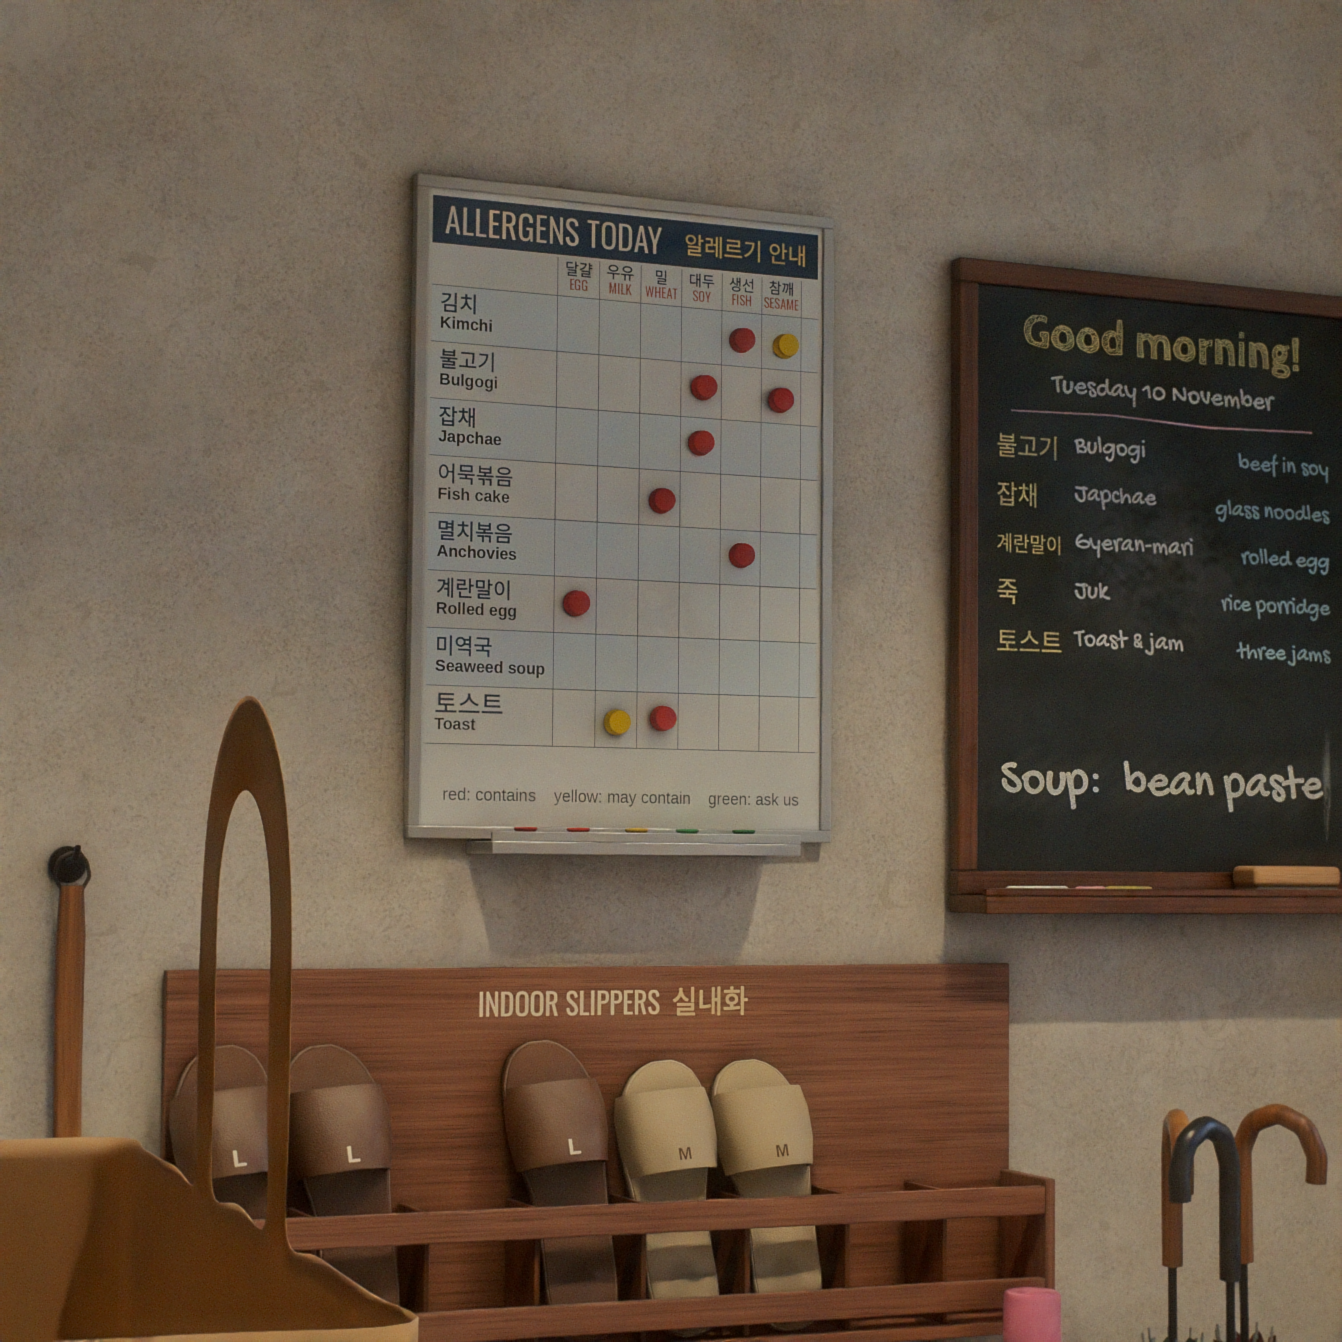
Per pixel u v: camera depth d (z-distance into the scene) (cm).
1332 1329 308.4
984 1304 279.6
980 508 295.1
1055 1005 297.1
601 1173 269.6
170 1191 52.8
